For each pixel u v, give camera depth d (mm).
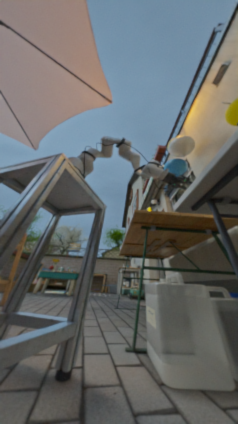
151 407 289
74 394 312
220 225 510
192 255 1443
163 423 256
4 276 4152
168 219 885
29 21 1024
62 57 1153
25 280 570
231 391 350
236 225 912
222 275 1029
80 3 846
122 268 3613
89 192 617
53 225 758
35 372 379
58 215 806
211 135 1375
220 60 1382
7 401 284
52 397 300
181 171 1420
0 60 1317
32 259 628
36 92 1451
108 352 519
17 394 302
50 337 327
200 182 526
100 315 1140
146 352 530
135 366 442
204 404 305
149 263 3088
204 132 1507
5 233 267
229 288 956
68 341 402
